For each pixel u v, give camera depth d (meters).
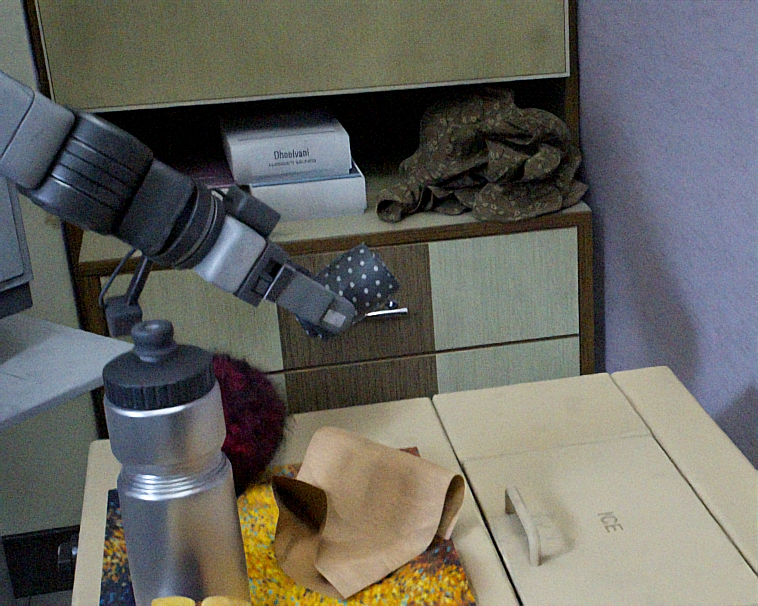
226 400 1.050
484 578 0.960
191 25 1.742
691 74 1.488
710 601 0.930
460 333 1.874
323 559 0.965
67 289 1.827
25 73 1.711
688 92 1.504
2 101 0.899
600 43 1.810
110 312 1.033
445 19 1.827
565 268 1.879
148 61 1.745
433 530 0.993
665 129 1.596
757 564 0.972
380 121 2.363
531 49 1.874
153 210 0.991
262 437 1.057
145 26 1.728
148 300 1.739
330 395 1.856
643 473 1.101
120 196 0.966
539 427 1.180
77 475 1.930
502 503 1.060
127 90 1.751
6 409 1.239
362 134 2.279
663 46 1.566
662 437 1.159
